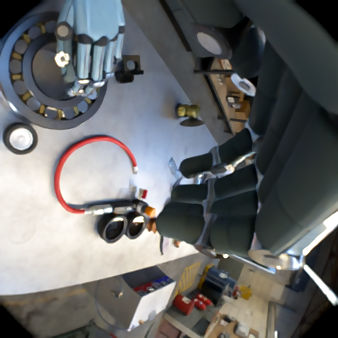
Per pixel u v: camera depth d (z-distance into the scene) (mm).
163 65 625
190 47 1950
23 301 1212
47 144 393
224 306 4834
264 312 5105
